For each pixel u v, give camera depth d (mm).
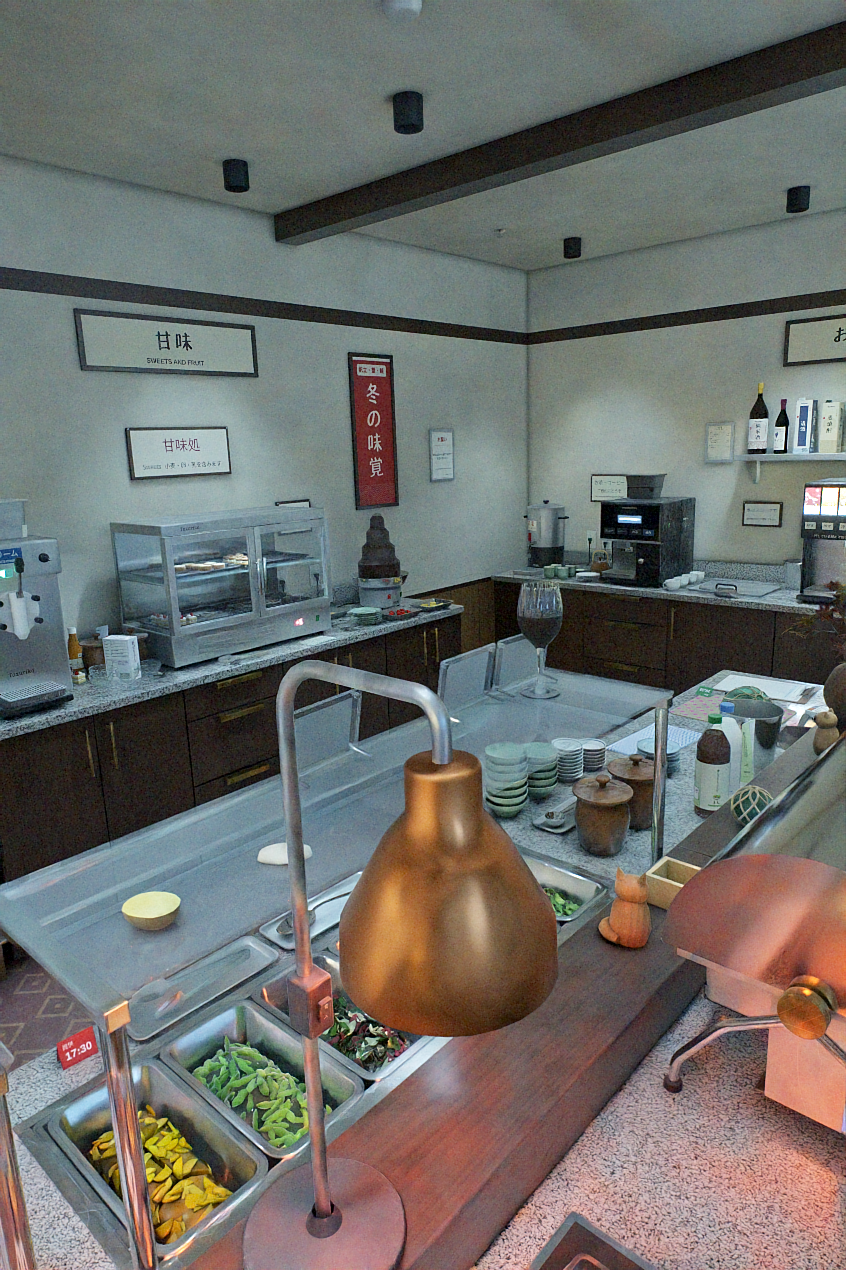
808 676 4181
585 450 5492
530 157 2993
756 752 2281
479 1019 566
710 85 2534
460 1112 1033
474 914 574
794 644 4198
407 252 4677
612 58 2448
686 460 5034
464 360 5168
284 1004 1463
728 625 4415
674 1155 1075
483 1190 934
